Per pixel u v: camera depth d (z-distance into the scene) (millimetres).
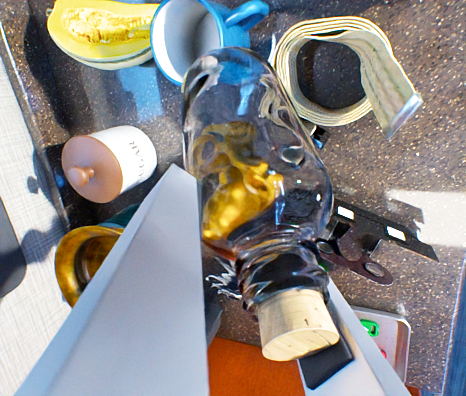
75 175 434
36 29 505
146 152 496
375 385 61
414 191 407
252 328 592
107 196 465
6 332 514
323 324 63
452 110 364
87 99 526
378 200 426
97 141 435
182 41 402
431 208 408
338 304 79
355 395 62
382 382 61
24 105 499
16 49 480
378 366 66
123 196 580
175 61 387
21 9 486
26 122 512
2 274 490
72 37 429
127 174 460
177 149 503
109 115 523
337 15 367
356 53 373
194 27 414
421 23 346
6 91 489
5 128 490
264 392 529
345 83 388
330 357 68
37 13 499
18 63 482
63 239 255
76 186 478
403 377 496
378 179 416
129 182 472
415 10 344
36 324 557
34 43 503
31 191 530
